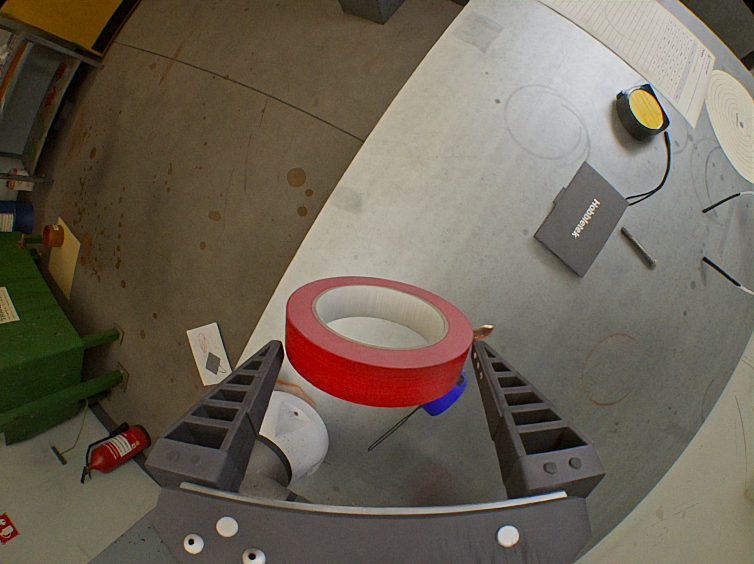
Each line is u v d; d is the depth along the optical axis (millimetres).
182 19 1303
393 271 376
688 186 292
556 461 83
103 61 1449
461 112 343
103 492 1186
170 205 1392
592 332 339
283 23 1206
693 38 244
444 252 363
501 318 359
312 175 1252
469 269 360
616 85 298
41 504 809
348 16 1153
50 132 1616
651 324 322
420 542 62
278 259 1310
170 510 65
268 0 1205
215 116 1308
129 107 1411
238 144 1298
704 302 301
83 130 1511
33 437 1063
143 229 1439
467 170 350
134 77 1393
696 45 246
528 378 359
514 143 336
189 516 64
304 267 394
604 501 350
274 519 67
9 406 805
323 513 70
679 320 312
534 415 106
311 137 1238
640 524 311
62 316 1249
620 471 342
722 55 232
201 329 1415
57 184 1605
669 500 291
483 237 354
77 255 1580
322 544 62
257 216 1310
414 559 58
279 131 1259
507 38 319
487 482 379
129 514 1195
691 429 314
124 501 1242
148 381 1530
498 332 361
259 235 1316
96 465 1171
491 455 375
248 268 1339
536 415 106
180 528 60
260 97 1260
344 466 412
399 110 356
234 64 1268
